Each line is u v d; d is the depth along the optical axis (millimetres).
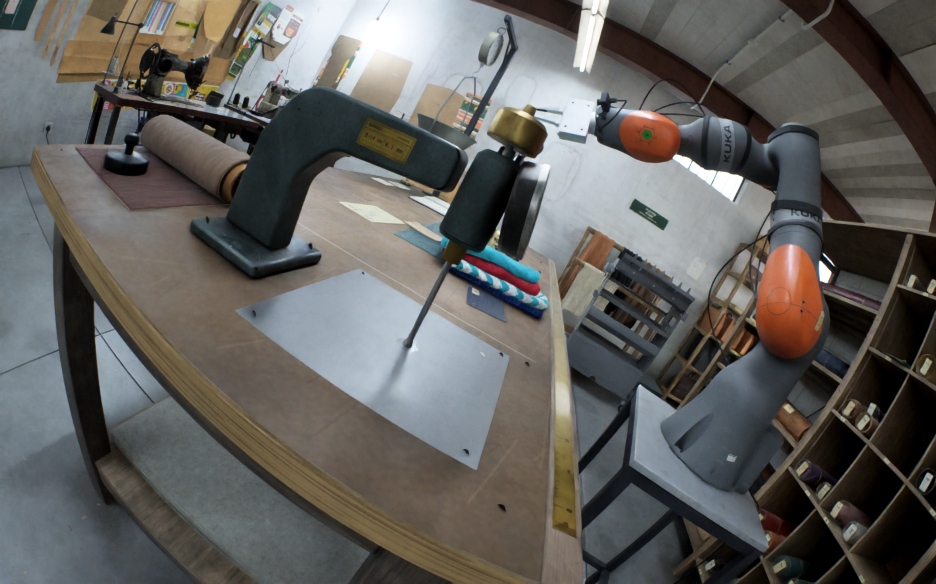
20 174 1103
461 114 3819
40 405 548
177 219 337
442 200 1722
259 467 290
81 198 246
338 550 665
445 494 217
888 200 1669
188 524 529
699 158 734
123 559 448
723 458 564
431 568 188
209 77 2629
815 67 1351
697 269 3640
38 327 711
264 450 195
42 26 690
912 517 408
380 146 312
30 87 911
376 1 3680
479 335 485
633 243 3752
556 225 3894
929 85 511
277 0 2714
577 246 3736
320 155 327
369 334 351
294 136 327
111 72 1155
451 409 307
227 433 201
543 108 871
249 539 571
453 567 184
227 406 194
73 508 436
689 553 1437
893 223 1805
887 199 1675
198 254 306
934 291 544
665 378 3975
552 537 217
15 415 442
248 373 221
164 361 204
